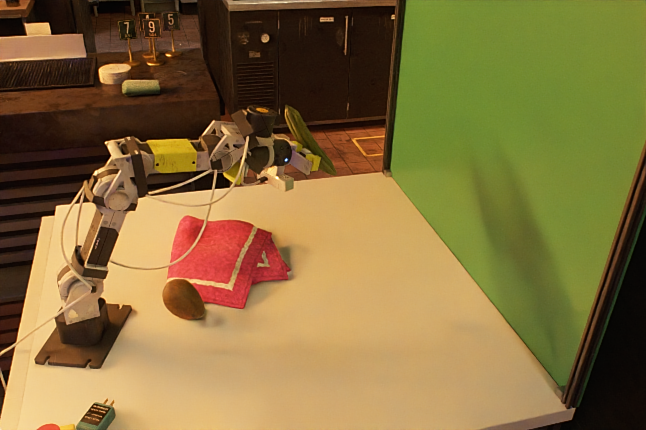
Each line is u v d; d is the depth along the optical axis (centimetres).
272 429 105.6
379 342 124.9
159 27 213.4
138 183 108.9
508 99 121.4
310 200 174.0
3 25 408.5
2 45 214.1
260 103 413.4
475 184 138.2
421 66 158.3
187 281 128.1
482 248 138.5
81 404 109.0
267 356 120.6
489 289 137.6
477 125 134.3
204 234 146.6
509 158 123.5
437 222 160.0
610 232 97.8
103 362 117.7
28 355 119.3
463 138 141.1
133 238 154.8
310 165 122.8
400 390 114.0
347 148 419.5
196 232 146.2
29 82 196.5
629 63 89.8
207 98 191.0
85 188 110.9
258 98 410.6
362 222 164.7
